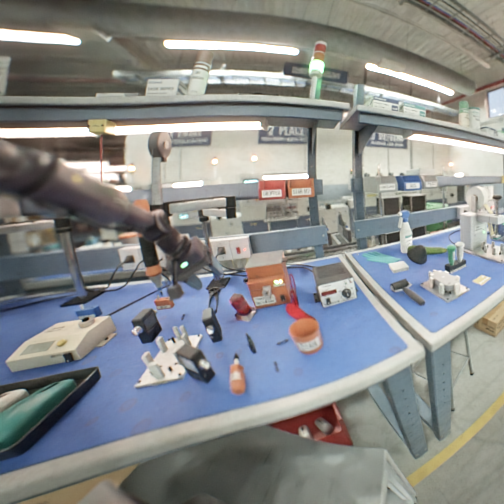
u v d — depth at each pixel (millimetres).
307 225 2744
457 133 1061
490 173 5061
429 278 665
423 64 3084
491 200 1783
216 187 488
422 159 5470
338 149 3896
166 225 144
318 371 251
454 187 5025
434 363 428
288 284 510
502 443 444
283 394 172
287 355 265
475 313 487
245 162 2587
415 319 466
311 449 145
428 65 3154
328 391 213
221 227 1826
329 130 3725
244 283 487
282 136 3052
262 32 1389
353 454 162
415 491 238
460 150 5821
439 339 392
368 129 853
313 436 389
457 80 3694
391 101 814
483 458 380
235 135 2397
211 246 419
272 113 475
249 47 1744
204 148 1970
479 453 408
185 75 1193
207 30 888
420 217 1239
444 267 799
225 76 1745
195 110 287
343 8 2447
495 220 879
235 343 232
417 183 964
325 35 1926
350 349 332
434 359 428
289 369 232
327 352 308
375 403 687
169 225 151
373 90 3610
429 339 390
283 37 1620
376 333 398
